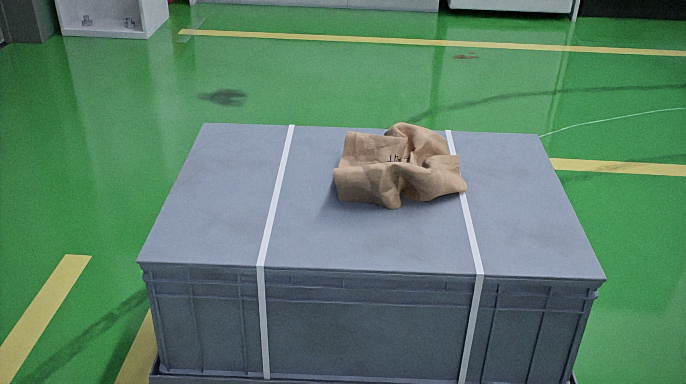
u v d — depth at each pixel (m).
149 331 1.229
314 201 0.941
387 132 1.038
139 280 1.354
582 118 2.072
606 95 2.233
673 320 1.286
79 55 2.449
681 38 2.771
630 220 1.583
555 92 2.246
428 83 2.290
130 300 1.302
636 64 2.494
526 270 0.816
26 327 1.231
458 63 2.463
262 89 2.214
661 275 1.405
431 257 0.835
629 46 2.670
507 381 0.922
